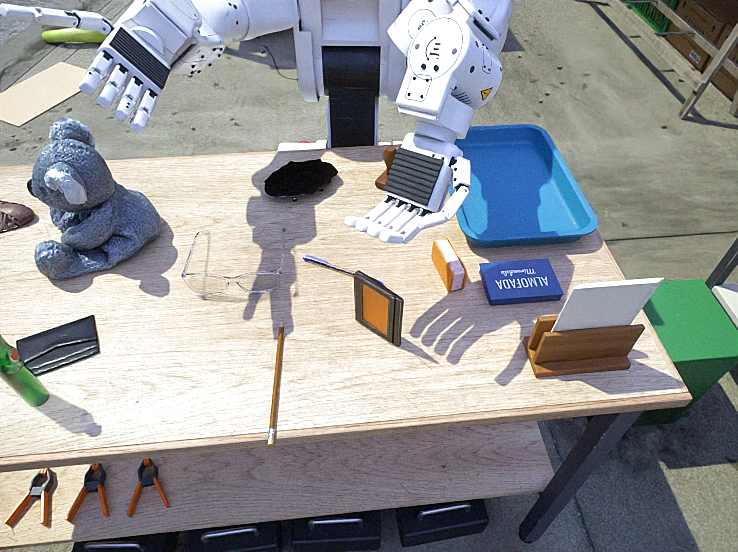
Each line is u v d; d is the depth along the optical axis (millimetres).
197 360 714
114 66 622
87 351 718
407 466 1097
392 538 1237
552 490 1021
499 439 1138
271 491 1061
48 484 1053
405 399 678
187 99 2533
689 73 2381
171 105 2496
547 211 916
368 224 634
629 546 1229
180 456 1108
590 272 827
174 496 1053
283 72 2716
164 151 2251
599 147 2294
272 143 2296
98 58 589
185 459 1103
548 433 1414
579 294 601
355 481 1076
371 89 1100
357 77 1075
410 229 633
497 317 767
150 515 1029
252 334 743
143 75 634
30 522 1019
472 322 760
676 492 1313
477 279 815
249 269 826
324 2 987
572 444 1394
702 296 1278
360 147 1046
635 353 727
